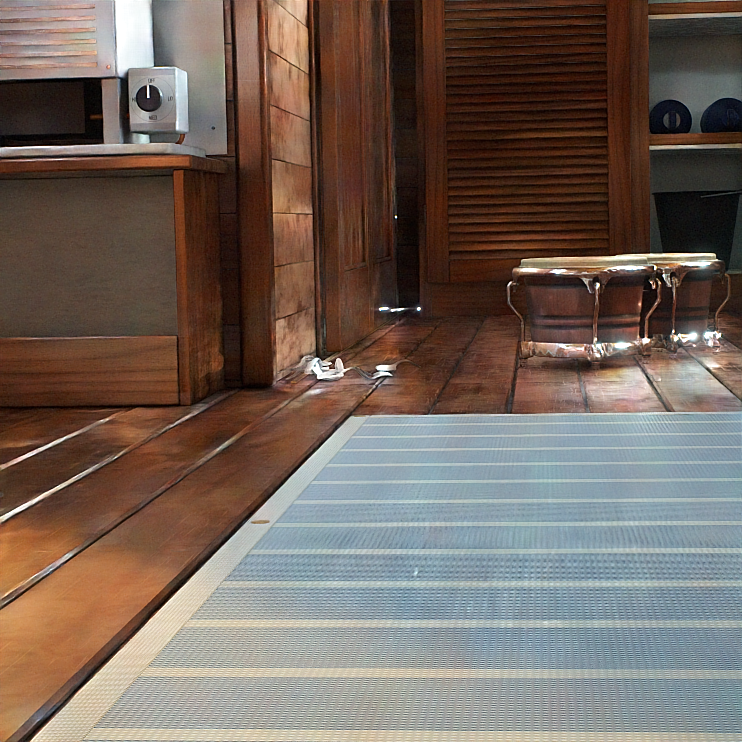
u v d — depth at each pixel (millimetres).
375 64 4290
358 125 3872
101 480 1786
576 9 4685
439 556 1318
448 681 958
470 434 2075
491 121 4737
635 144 4711
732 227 4899
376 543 1378
